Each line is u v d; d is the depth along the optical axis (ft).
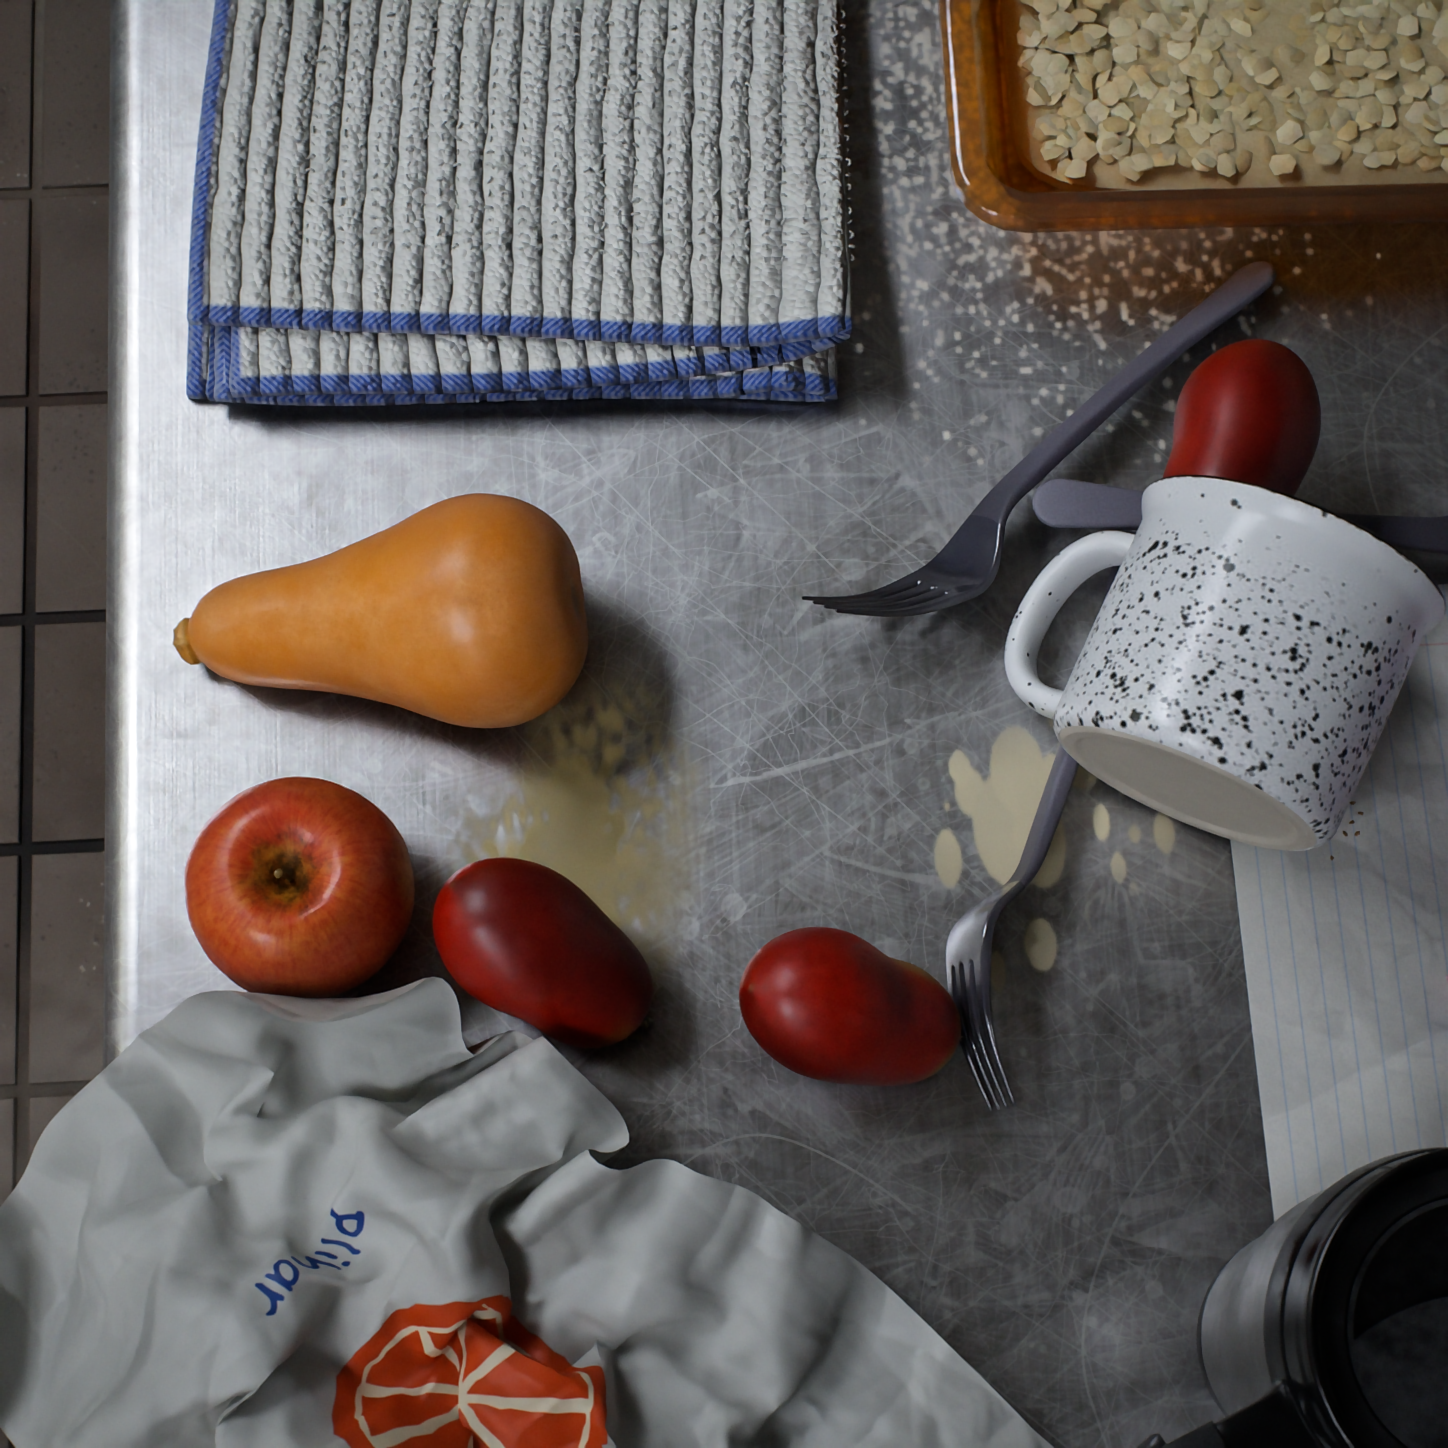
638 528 2.665
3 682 5.683
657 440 2.693
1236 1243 2.479
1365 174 2.757
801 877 2.568
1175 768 2.411
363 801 2.440
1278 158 2.745
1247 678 2.337
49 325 5.919
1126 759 2.461
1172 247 2.766
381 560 2.462
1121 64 2.784
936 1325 2.451
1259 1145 2.505
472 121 2.717
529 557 2.433
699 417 2.701
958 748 2.608
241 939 2.363
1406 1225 1.941
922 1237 2.474
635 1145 2.492
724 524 2.669
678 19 2.755
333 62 2.730
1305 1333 1.887
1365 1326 1.924
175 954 2.533
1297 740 2.340
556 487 2.676
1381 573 2.373
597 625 2.636
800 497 2.679
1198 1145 2.504
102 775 5.630
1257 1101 2.517
